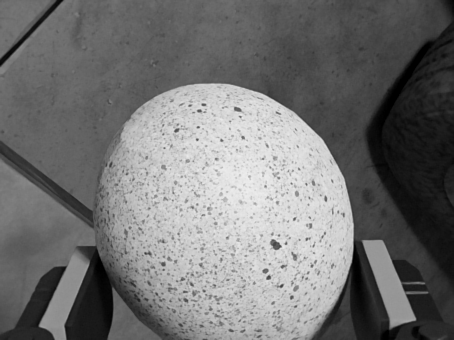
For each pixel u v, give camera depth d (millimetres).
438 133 1380
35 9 1056
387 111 1726
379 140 1761
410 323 131
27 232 544
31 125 1141
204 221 133
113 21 1147
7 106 1100
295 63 1452
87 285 149
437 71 1358
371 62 1602
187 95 145
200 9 1243
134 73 1218
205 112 140
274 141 140
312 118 1564
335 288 153
